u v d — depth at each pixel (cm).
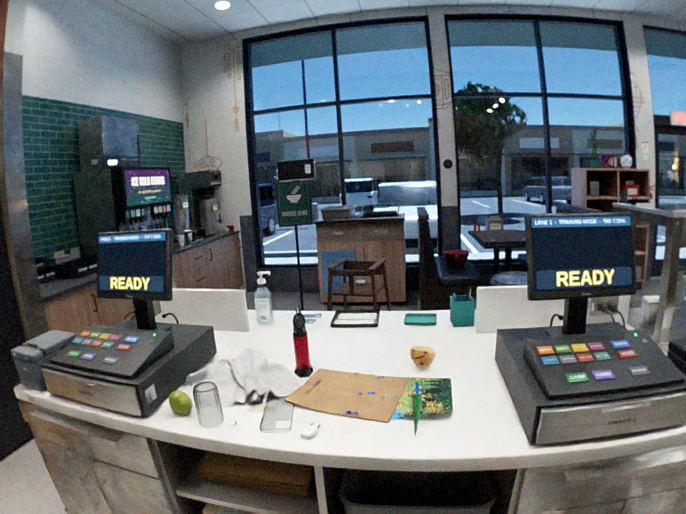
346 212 432.1
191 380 104.1
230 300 146.6
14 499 133.2
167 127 473.1
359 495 108.6
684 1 298.5
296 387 103.4
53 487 148.7
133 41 389.0
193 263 404.2
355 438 79.5
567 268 87.3
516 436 73.0
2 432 163.4
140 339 102.6
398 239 424.4
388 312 161.4
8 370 176.4
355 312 162.4
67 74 297.5
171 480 91.7
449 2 407.7
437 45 430.8
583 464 65.7
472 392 93.5
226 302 147.1
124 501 94.8
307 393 98.6
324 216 438.1
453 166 453.9
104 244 114.8
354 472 103.7
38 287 203.8
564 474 66.9
